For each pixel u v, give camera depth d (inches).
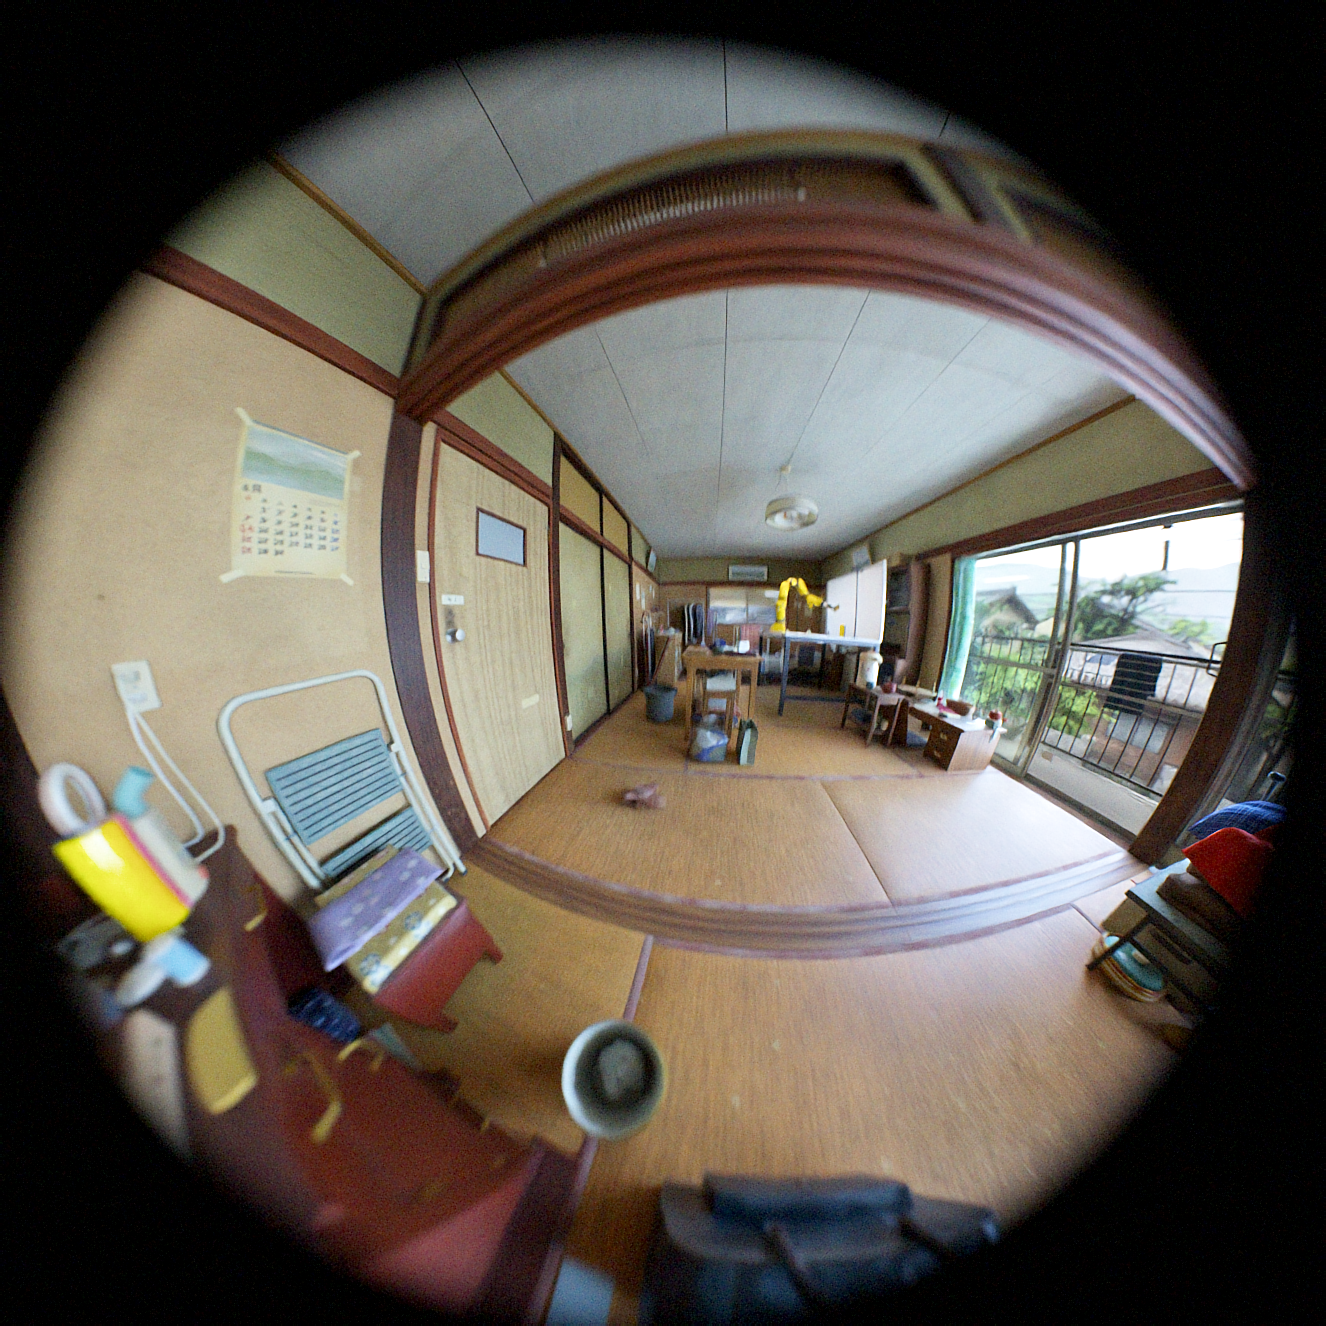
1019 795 22.71
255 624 8.49
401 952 8.67
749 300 13.53
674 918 24.12
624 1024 9.43
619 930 22.65
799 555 149.26
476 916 21.91
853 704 99.18
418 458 19.26
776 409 35.71
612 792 51.97
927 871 20.04
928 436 26.09
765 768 57.24
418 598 25.35
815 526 98.00
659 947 20.41
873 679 62.84
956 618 49.33
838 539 107.28
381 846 17.76
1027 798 20.92
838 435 38.14
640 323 19.25
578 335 20.77
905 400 20.87
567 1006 13.76
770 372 26.25
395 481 17.72
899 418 25.67
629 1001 14.59
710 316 17.23
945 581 51.26
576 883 29.40
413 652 25.34
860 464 45.95
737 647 74.13
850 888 22.71
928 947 11.49
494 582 38.98
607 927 23.01
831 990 12.13
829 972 13.87
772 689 132.85
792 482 65.61
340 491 12.67
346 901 9.87
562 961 18.38
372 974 6.42
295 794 10.90
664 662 145.75
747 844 35.12
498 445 31.30
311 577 12.51
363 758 18.06
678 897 27.08
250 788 7.46
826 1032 8.77
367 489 15.25
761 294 12.21
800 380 26.24
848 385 23.52
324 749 14.24
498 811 41.41
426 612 26.90
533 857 33.39
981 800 26.89
